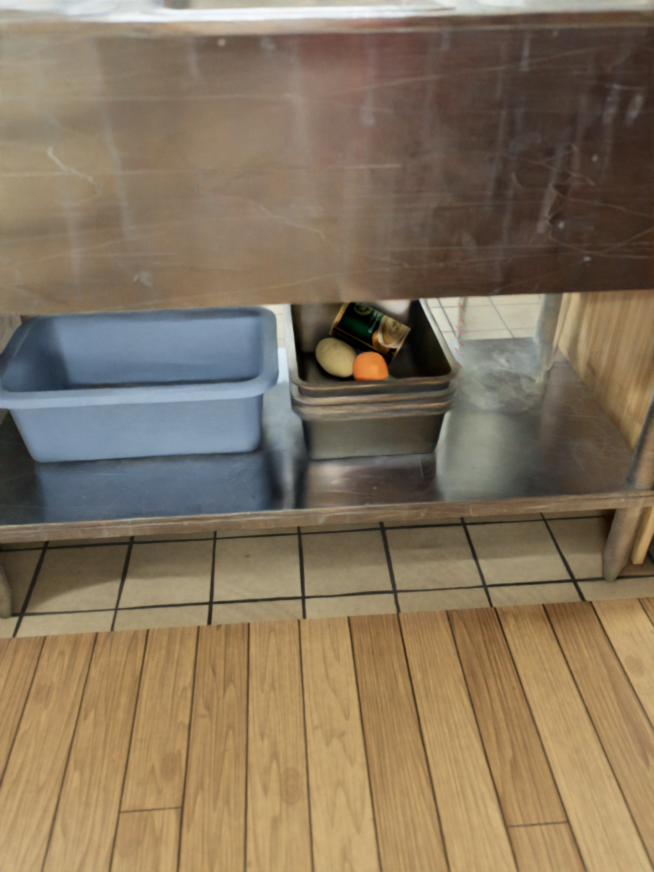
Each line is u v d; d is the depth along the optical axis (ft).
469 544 4.338
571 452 3.893
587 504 3.648
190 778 3.156
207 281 2.712
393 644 3.737
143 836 2.956
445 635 3.781
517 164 2.540
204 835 2.957
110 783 3.141
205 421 3.720
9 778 3.164
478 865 2.852
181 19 2.208
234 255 2.660
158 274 2.682
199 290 2.731
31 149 2.394
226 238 2.620
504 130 2.469
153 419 3.685
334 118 2.407
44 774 3.178
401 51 2.303
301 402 3.615
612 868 2.838
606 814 3.010
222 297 2.754
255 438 3.854
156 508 3.548
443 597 3.996
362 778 3.149
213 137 2.414
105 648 3.734
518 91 2.399
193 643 3.755
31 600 4.008
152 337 4.303
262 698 3.482
